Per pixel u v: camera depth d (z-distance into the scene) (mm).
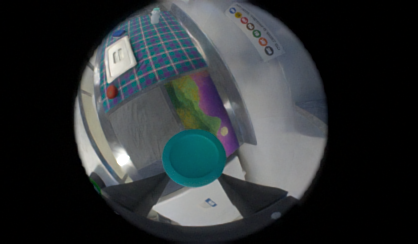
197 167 108
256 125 419
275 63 194
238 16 156
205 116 443
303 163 182
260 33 158
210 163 113
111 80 245
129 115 312
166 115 376
